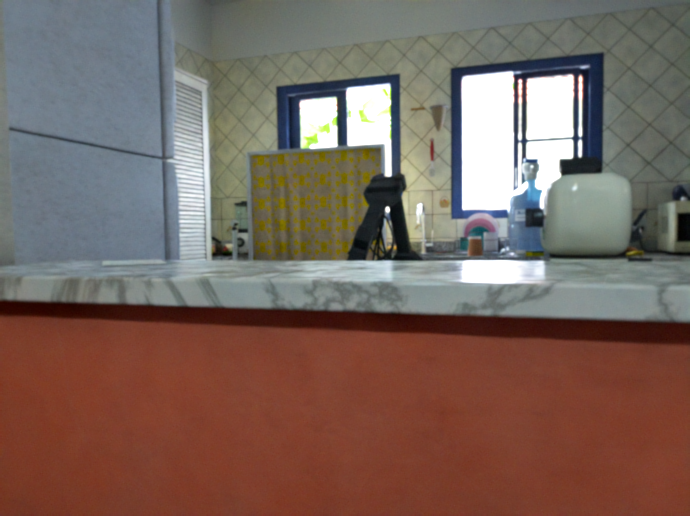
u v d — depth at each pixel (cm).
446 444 51.6
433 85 364.5
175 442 60.9
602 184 76.1
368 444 53.9
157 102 148.7
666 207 302.8
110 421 63.5
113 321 62.6
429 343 51.5
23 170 108.8
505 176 611.6
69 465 65.7
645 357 46.0
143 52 143.2
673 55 321.2
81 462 65.2
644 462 46.4
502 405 49.8
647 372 46.0
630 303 43.4
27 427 67.5
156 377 61.2
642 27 325.2
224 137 414.4
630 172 331.4
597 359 47.1
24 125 109.0
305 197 320.8
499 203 615.1
